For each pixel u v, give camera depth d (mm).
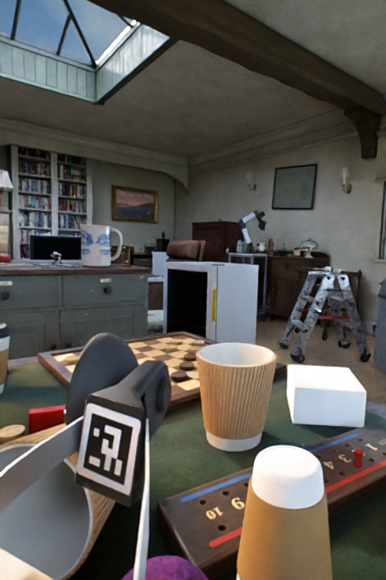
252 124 5043
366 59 3250
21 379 634
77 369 110
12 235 5631
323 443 426
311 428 497
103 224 6793
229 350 504
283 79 3222
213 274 2176
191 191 7210
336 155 4565
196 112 4667
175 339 872
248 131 5349
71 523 308
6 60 3771
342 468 378
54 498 326
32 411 435
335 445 423
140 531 56
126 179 6999
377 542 305
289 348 3560
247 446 436
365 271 4297
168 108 4564
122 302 1922
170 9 2307
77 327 1791
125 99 4329
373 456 403
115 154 6299
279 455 242
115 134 5722
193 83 3843
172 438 458
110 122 5166
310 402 504
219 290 2227
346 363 3144
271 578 210
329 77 3345
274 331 4279
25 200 5674
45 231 5896
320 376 551
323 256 4712
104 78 4128
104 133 5691
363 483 356
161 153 6734
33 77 3939
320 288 3112
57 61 4073
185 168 7211
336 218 4590
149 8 2277
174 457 417
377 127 4085
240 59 2903
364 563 284
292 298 4571
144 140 5994
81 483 93
